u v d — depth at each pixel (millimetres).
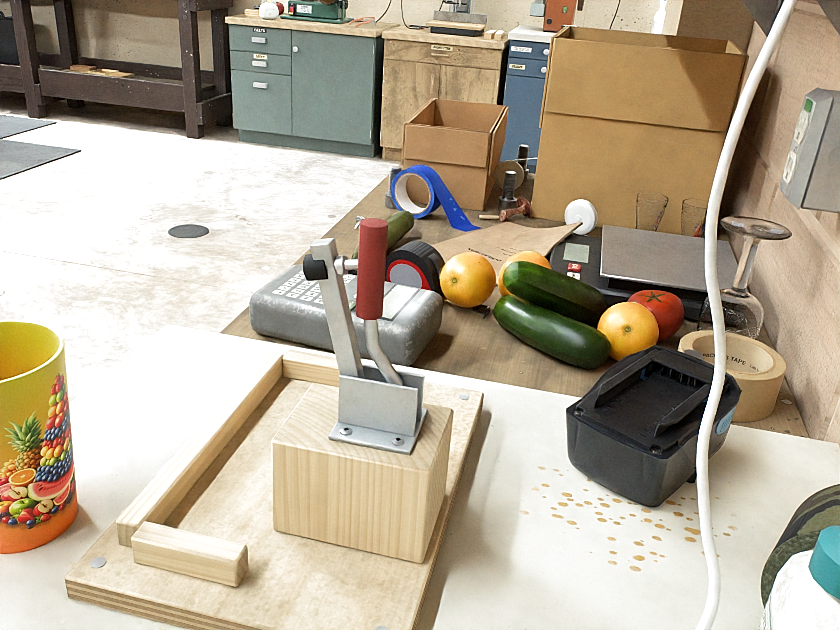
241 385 582
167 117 5631
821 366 713
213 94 5421
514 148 4627
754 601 467
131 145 4843
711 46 1260
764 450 615
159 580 429
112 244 3320
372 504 441
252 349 711
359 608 420
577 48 1104
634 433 523
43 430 439
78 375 2341
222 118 5459
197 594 421
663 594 468
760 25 1154
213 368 675
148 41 5502
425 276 882
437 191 1156
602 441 529
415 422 441
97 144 4812
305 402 477
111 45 5584
